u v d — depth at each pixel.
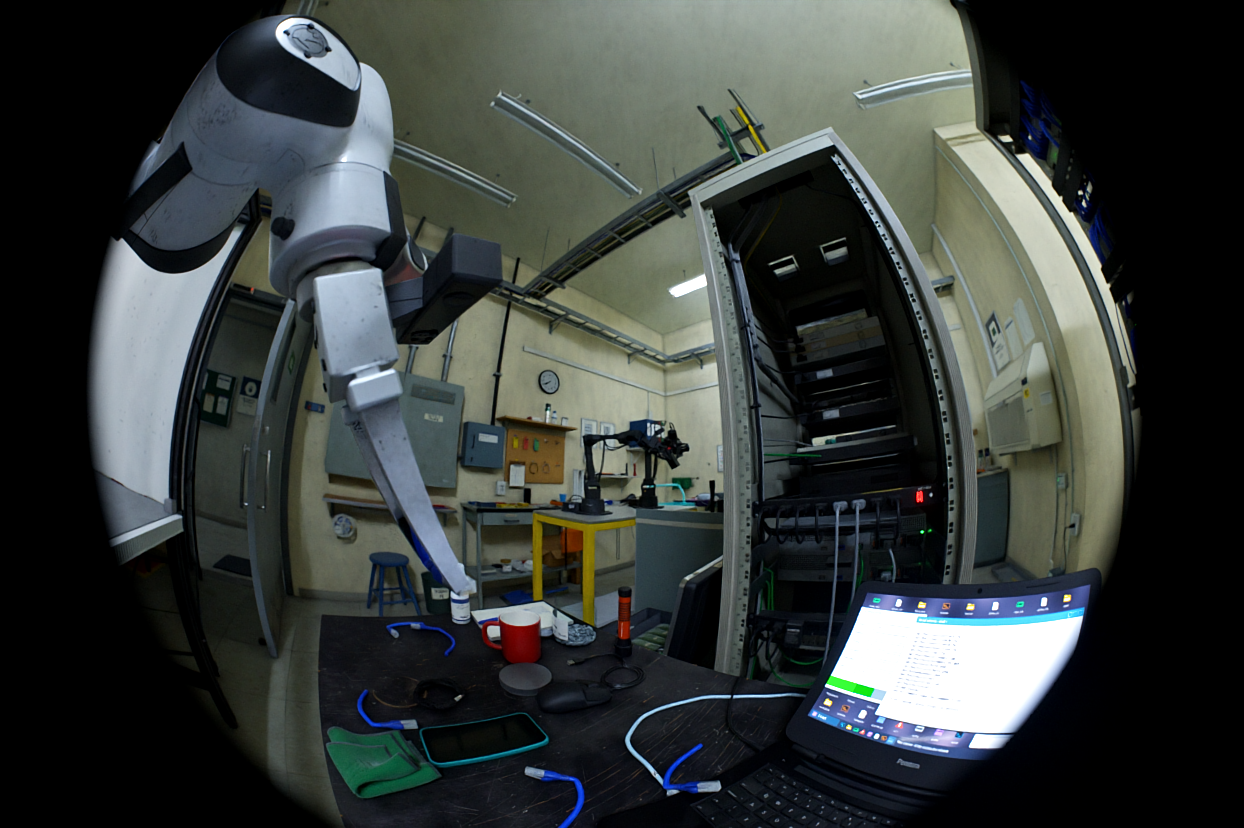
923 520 0.493
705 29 0.862
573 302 3.610
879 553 0.557
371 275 0.111
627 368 4.096
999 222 0.708
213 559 0.720
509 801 0.101
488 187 1.859
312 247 0.095
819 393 1.337
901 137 1.120
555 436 3.066
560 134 1.485
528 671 0.374
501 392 2.742
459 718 0.227
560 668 0.412
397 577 1.631
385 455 0.109
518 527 2.576
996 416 1.189
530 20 0.812
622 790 0.136
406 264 0.170
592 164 1.774
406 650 0.358
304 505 1.346
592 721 0.269
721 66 1.100
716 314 0.797
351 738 0.099
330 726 0.102
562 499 2.843
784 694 0.273
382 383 0.106
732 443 0.696
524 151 1.802
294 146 0.064
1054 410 0.504
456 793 0.092
